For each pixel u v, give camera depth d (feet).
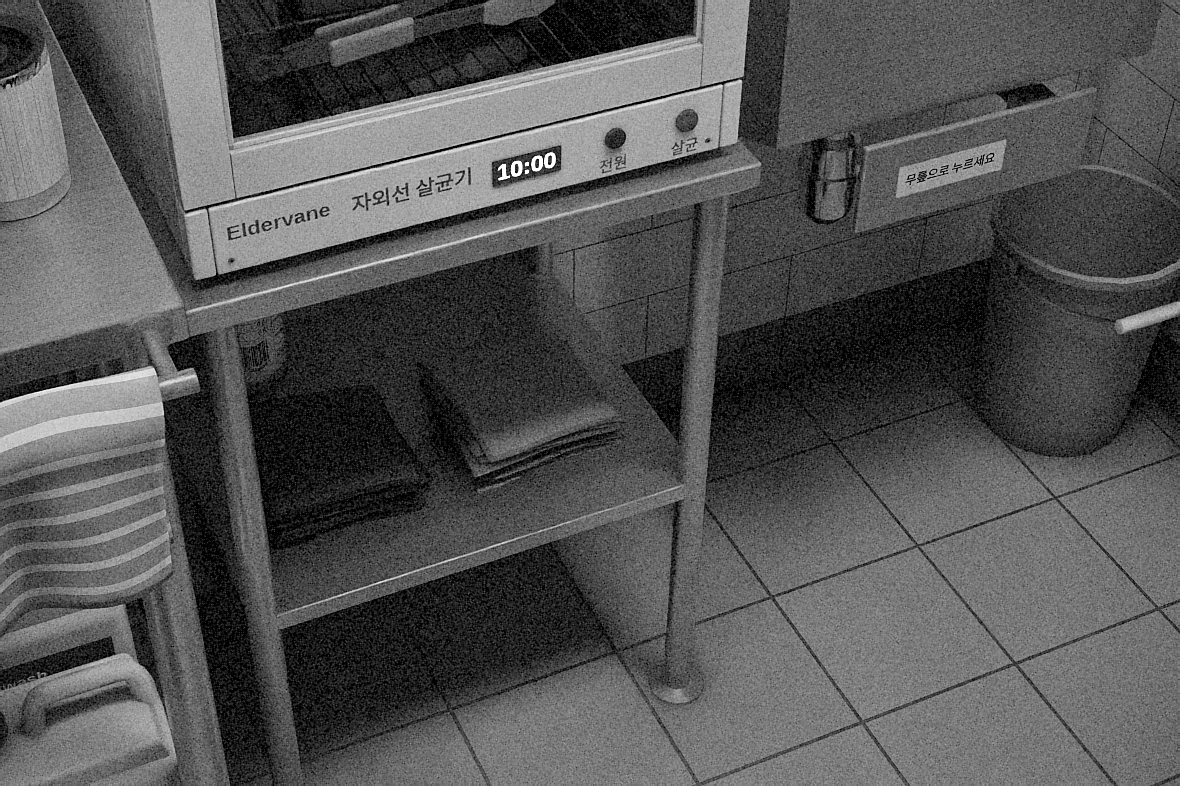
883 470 7.480
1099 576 7.054
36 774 4.843
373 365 6.306
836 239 7.534
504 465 5.805
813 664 6.697
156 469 3.697
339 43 4.747
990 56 5.554
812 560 7.091
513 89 4.616
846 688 6.615
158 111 4.349
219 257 4.541
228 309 4.577
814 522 7.247
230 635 6.752
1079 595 6.978
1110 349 7.123
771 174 7.143
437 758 6.348
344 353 6.351
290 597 5.493
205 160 4.351
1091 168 7.405
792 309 7.681
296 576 5.558
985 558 7.116
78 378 6.305
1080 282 6.860
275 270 4.663
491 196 4.797
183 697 4.610
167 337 3.791
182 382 3.637
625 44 4.919
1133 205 7.408
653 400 7.656
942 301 8.080
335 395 5.987
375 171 4.586
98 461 3.596
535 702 6.541
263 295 4.598
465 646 6.732
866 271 7.736
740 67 4.895
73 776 4.870
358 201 4.618
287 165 4.461
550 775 6.302
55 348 3.699
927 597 6.956
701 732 6.453
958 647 6.771
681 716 6.505
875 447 7.583
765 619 6.858
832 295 7.736
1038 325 7.120
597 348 6.396
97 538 3.712
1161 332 7.673
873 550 7.138
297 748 5.868
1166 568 7.092
